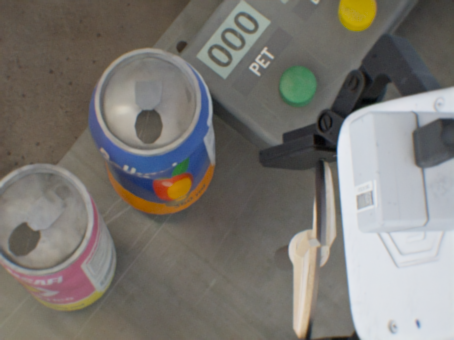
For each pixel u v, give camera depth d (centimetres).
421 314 48.7
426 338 48.7
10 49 167.3
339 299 71.6
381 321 50.3
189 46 72.1
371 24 72.1
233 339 71.1
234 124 72.7
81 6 168.6
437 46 75.3
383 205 38.1
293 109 70.9
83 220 60.8
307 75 70.3
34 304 71.9
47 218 60.5
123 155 62.2
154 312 71.6
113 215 73.1
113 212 73.1
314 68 71.5
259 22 72.2
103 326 71.5
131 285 72.0
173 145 61.4
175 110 62.2
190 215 73.0
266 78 71.4
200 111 62.4
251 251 72.4
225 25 72.2
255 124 70.8
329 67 71.5
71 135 164.1
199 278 72.0
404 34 75.5
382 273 50.3
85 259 61.5
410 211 38.4
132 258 72.4
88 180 73.6
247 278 72.0
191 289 71.9
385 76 54.5
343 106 55.4
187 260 72.3
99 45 167.2
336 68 71.5
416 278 48.9
